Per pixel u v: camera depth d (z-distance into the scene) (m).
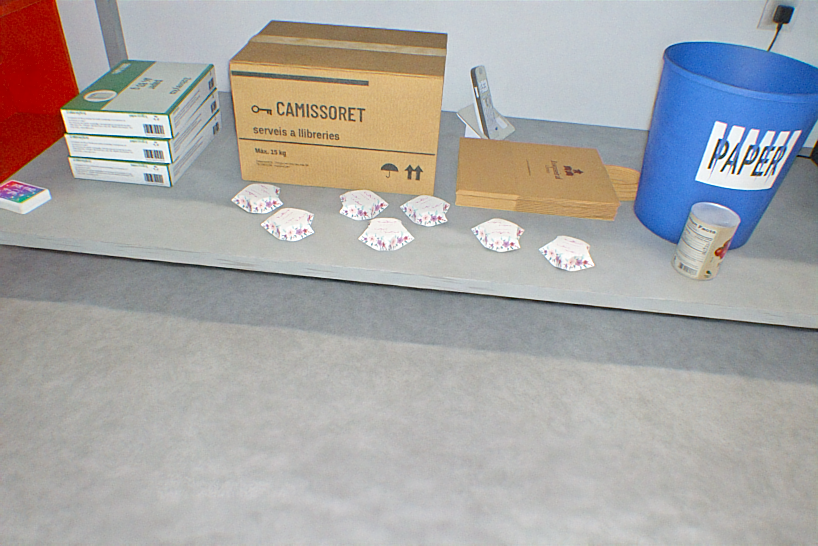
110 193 1.184
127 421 0.989
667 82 1.046
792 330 1.276
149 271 1.314
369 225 1.110
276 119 1.166
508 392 1.091
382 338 1.186
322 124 1.165
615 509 0.910
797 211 1.289
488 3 1.480
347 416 1.026
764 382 1.146
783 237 1.196
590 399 1.088
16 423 0.970
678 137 1.046
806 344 1.242
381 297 1.288
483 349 1.177
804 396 1.121
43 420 0.979
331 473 0.934
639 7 1.451
